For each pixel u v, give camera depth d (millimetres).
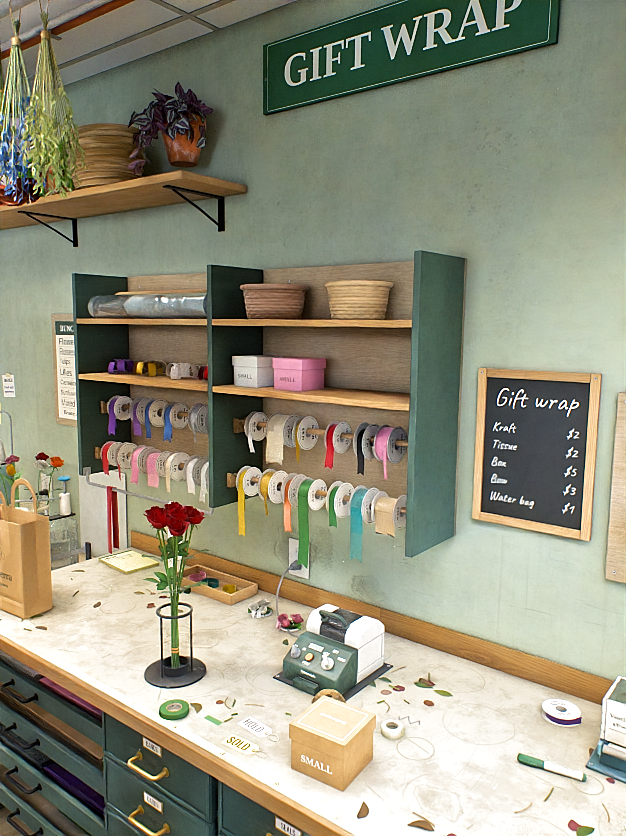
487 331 1753
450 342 1736
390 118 1866
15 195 1905
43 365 3077
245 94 2179
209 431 2087
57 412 3029
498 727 1563
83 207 2527
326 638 1784
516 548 1763
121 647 1927
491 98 1688
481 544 1823
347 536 2101
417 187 1836
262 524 2322
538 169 1634
